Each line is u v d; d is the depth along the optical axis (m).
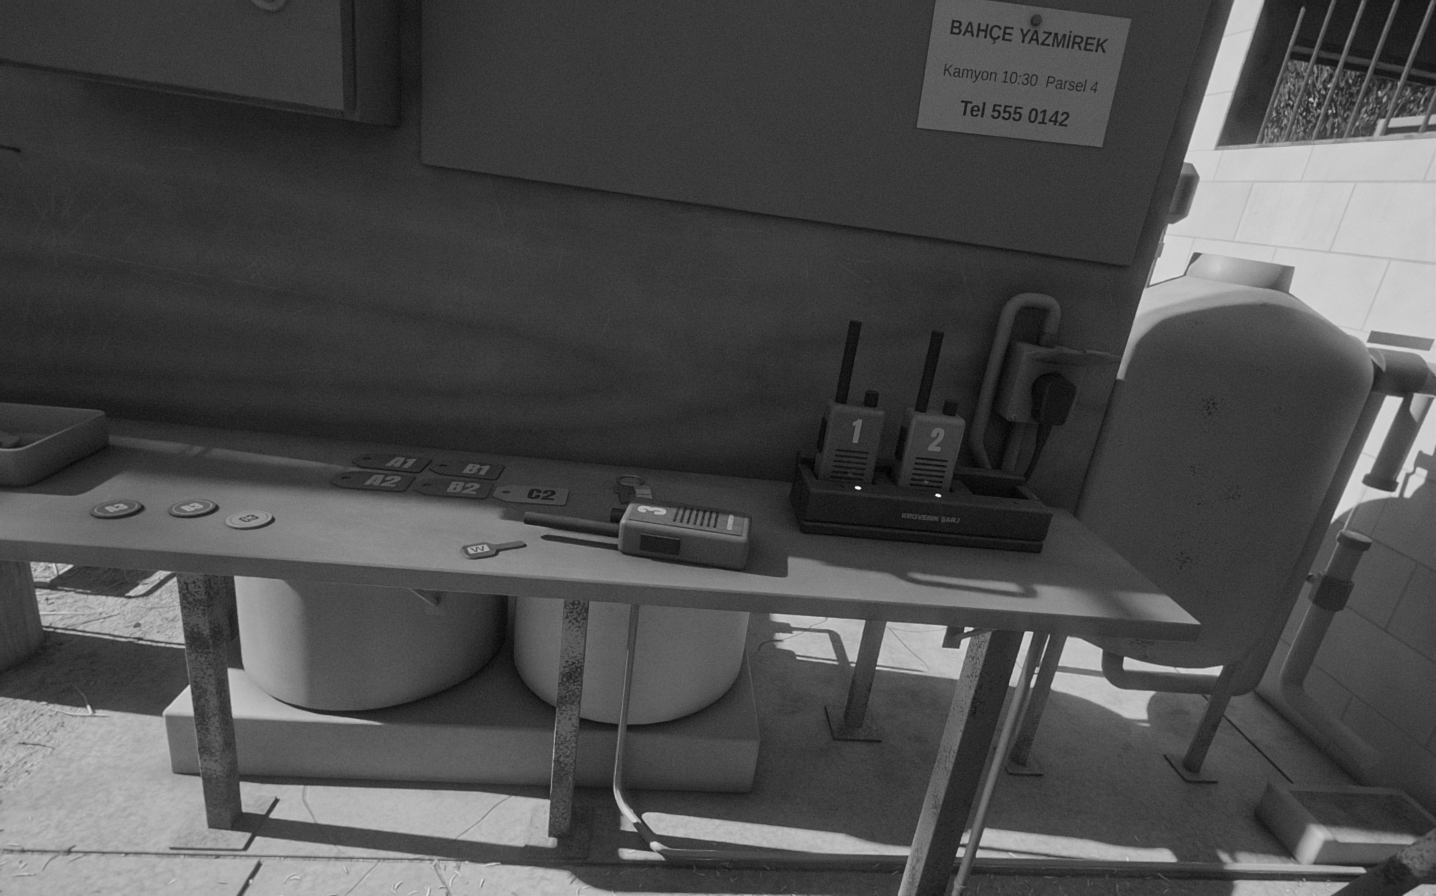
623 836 1.444
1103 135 0.762
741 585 0.626
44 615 1.809
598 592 0.604
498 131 0.709
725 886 1.372
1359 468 1.998
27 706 1.539
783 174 0.747
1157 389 1.455
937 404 0.856
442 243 0.746
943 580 0.687
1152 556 1.516
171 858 1.273
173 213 0.713
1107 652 1.841
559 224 0.750
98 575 1.991
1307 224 2.244
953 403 0.753
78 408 0.766
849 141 0.742
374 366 0.780
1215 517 1.456
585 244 0.759
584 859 1.382
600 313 0.784
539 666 1.530
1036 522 0.760
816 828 1.529
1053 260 0.811
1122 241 0.803
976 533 0.758
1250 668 1.871
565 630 1.260
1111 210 0.791
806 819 1.547
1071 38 0.728
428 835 1.386
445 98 0.695
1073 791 1.737
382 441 0.808
